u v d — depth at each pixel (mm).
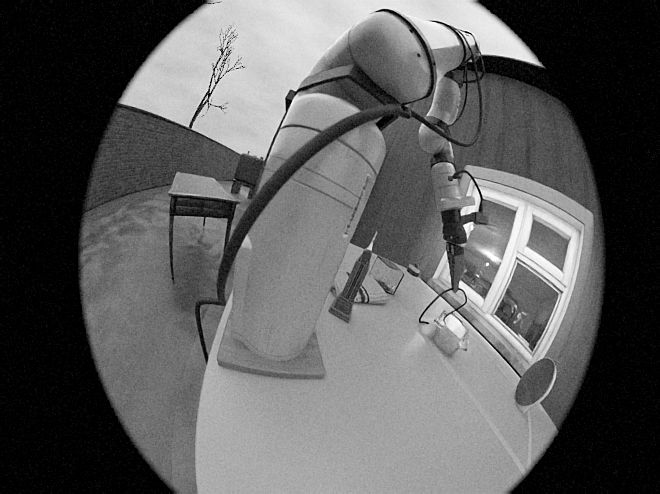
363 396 139
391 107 70
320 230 92
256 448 53
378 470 62
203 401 57
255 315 105
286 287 99
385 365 198
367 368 181
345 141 75
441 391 172
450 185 273
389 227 1967
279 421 83
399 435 100
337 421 103
